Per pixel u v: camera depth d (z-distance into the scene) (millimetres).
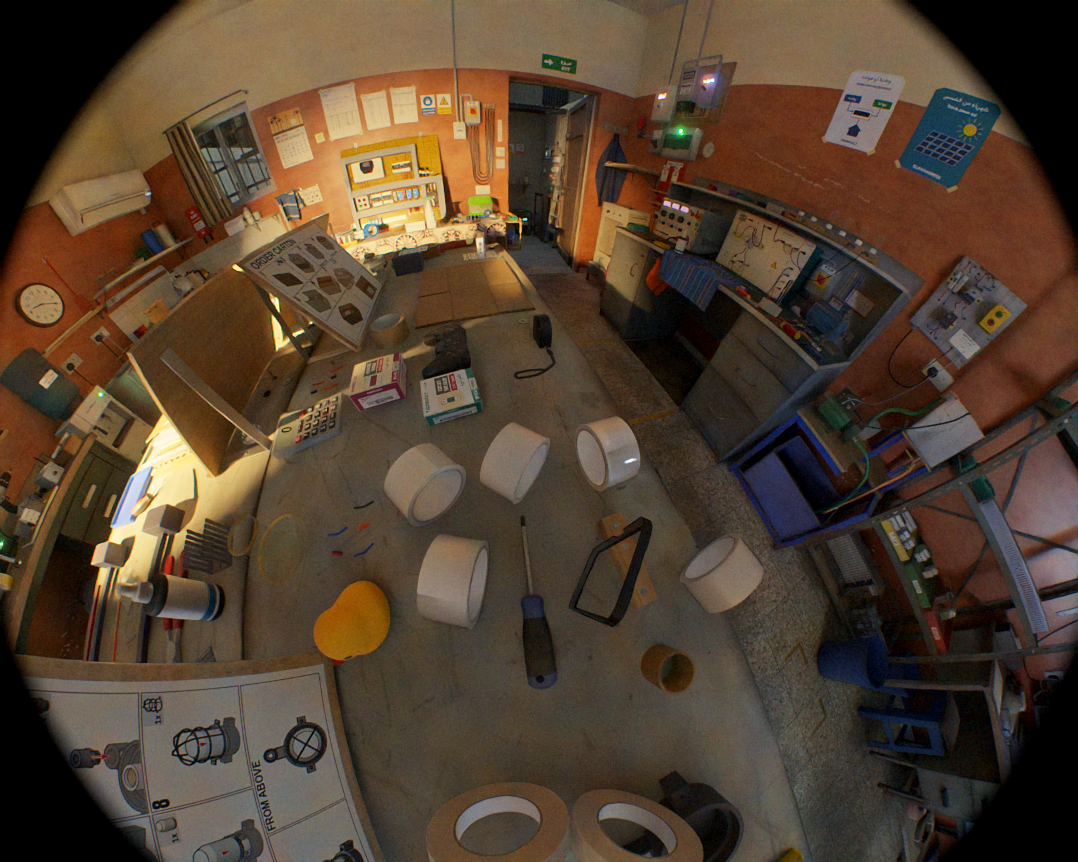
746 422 1091
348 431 373
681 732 176
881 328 589
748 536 1118
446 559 202
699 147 1077
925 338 436
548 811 105
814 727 512
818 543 926
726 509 1206
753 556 216
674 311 1890
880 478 675
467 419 403
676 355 1971
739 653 224
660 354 1951
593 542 307
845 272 691
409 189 1520
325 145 959
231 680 93
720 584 209
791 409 1041
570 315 2190
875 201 401
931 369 435
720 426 1268
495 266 800
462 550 214
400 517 304
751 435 1124
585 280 2767
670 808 114
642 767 155
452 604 184
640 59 895
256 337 382
